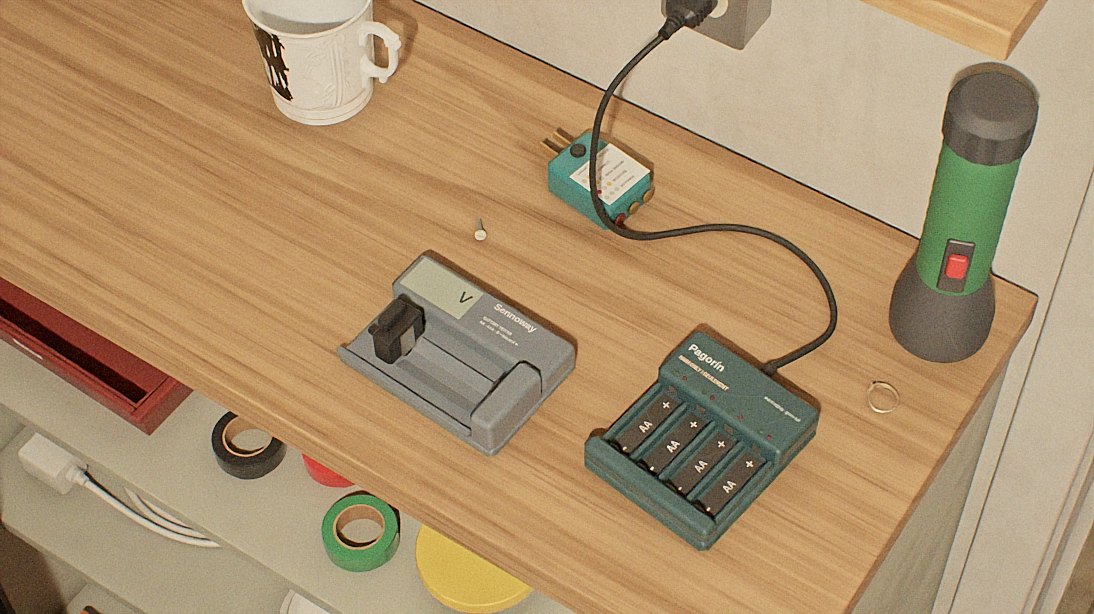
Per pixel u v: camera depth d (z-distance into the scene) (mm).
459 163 1231
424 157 1234
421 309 1136
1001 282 1169
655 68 1238
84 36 1303
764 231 1189
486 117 1255
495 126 1250
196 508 1368
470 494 1081
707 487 1068
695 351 1105
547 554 1058
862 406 1115
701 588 1044
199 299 1167
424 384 1117
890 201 1197
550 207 1208
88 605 1921
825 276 1173
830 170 1209
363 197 1214
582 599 1047
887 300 1161
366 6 1190
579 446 1100
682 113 1255
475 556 1279
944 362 1132
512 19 1289
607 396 1121
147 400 1363
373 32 1193
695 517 1041
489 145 1240
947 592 1484
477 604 1258
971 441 1235
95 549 1634
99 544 1637
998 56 778
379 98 1266
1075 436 1237
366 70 1227
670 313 1157
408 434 1106
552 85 1271
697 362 1101
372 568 1334
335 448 1101
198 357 1140
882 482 1084
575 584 1046
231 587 1611
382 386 1121
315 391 1125
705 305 1160
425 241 1192
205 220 1204
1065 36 1020
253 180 1224
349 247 1190
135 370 1436
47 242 1195
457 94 1267
